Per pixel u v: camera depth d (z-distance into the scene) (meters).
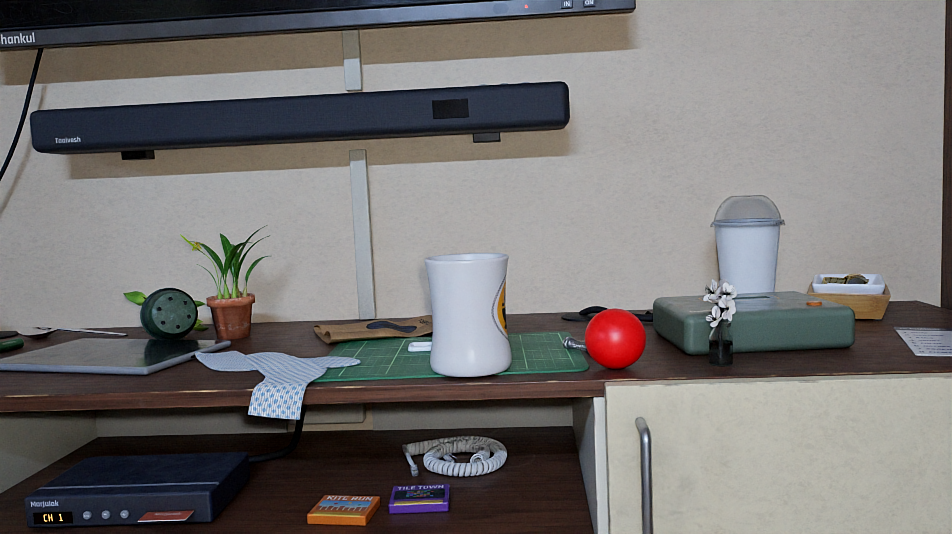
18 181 1.233
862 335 0.920
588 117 1.161
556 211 1.179
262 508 0.936
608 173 1.168
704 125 1.151
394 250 1.203
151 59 1.198
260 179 1.206
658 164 1.162
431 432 1.203
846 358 0.808
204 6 1.085
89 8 1.097
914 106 1.128
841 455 0.738
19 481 1.066
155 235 1.227
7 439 1.045
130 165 1.218
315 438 1.200
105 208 1.228
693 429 0.746
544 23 1.151
